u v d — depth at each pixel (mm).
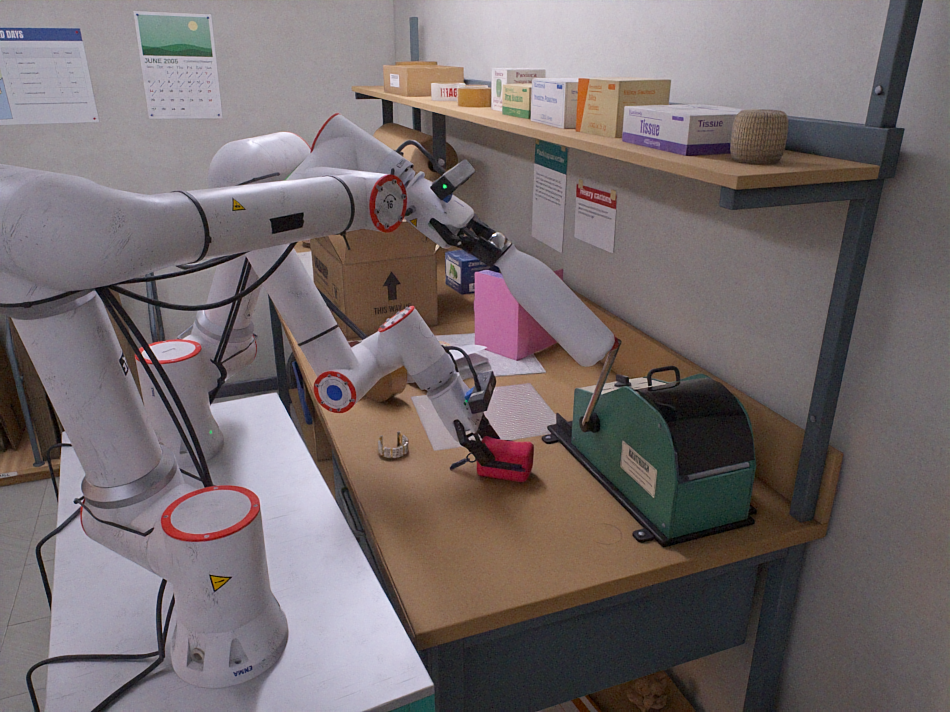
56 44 3010
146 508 948
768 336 1413
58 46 3014
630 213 1800
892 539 1211
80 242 704
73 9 2991
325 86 3434
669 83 1387
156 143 3265
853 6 1147
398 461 1499
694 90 1519
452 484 1421
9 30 2939
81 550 1190
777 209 1348
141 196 749
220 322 1470
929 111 1054
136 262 737
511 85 1768
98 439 894
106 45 3072
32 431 2966
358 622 1044
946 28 1017
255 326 3713
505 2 2299
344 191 966
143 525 937
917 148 1078
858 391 1233
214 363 1452
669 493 1226
